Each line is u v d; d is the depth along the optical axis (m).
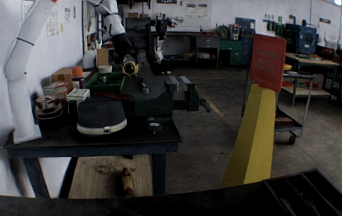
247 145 1.208
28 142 0.854
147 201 0.605
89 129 0.925
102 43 4.631
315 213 0.483
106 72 1.788
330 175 2.041
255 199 0.606
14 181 0.957
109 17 1.020
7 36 0.919
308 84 4.341
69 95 1.112
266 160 1.233
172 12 6.612
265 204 0.584
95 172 1.861
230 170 1.362
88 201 0.589
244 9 6.898
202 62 7.364
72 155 0.887
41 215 0.515
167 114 1.089
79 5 2.557
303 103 4.108
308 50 6.928
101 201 0.594
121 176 1.762
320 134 2.911
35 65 1.328
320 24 7.470
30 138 0.866
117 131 0.971
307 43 6.825
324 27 7.541
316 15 7.307
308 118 3.436
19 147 0.821
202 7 6.683
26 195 1.069
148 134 0.960
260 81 1.161
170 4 6.510
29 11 0.726
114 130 0.961
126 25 6.080
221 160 2.398
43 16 0.756
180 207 0.587
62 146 0.852
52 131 0.954
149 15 6.557
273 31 7.322
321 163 2.258
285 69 2.584
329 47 7.405
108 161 2.020
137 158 2.084
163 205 0.593
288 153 2.490
